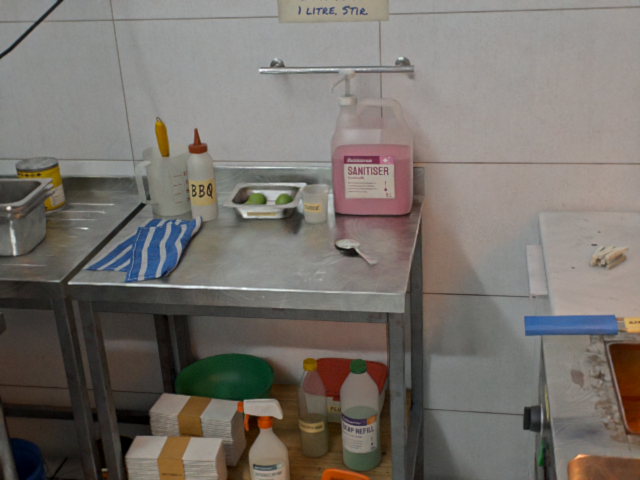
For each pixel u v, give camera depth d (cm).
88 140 225.1
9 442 179.9
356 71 199.8
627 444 119.7
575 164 205.1
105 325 246.9
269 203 213.2
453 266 220.8
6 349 256.4
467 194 212.7
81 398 190.0
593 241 190.1
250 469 195.8
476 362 230.5
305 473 205.4
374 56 203.4
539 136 204.0
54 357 254.5
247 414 190.3
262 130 215.5
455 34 198.2
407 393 234.2
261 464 193.0
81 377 189.2
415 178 212.0
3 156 231.3
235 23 206.2
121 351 249.5
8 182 199.3
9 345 255.7
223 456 201.7
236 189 212.3
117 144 224.1
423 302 226.3
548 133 203.3
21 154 230.1
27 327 252.0
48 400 261.2
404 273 173.0
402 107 207.0
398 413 177.1
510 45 197.1
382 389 221.0
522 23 194.8
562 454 111.2
